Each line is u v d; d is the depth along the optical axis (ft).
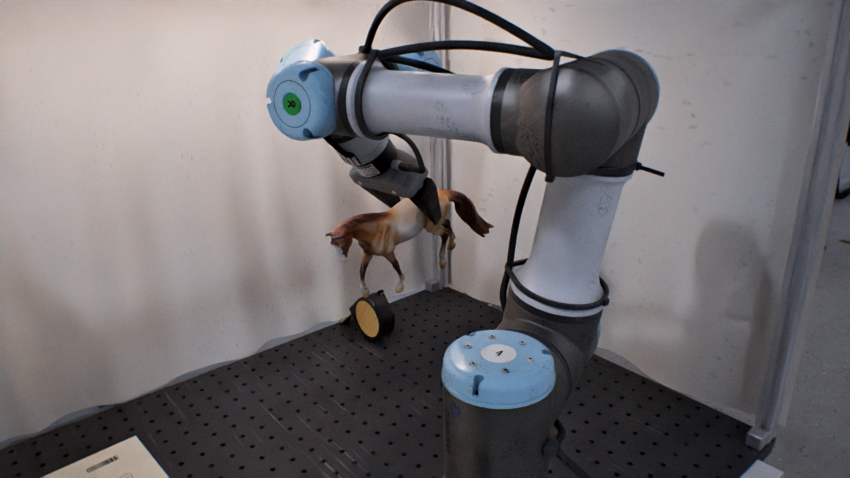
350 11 2.982
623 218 2.756
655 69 2.460
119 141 2.467
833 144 1.960
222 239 2.817
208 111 2.643
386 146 2.352
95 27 2.305
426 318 3.379
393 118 1.569
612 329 2.970
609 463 2.274
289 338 5.364
